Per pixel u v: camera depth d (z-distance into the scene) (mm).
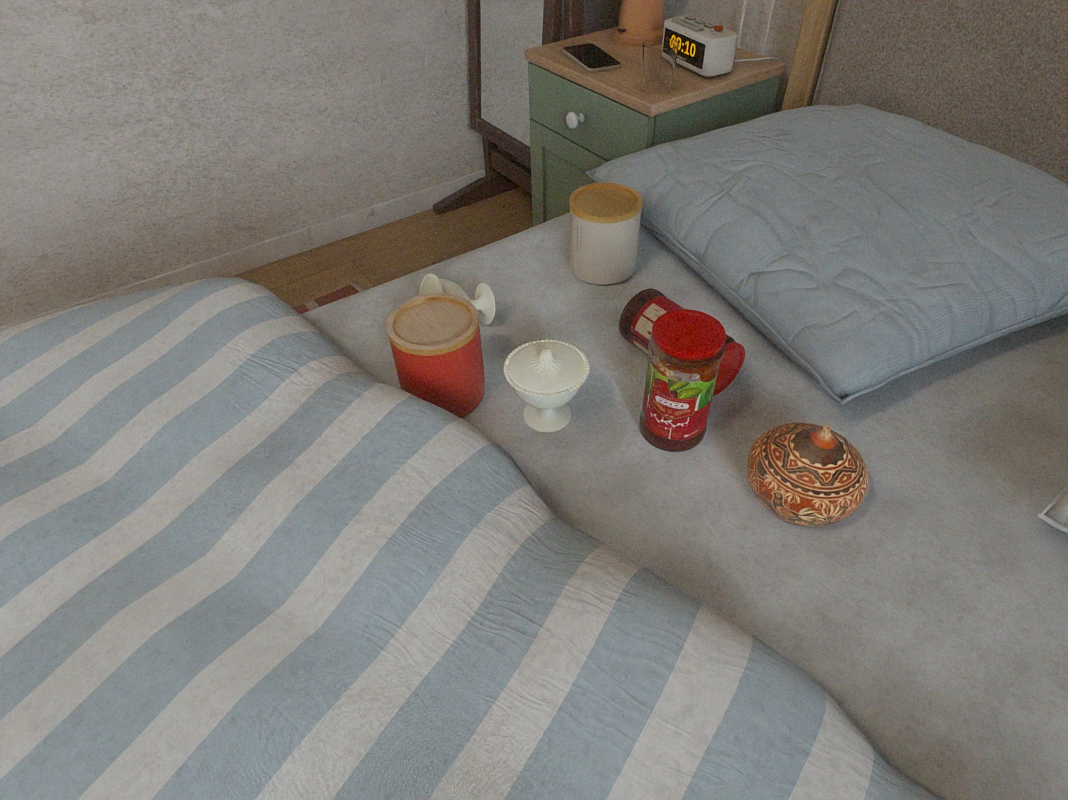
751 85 1317
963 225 774
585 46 1417
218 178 1720
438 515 538
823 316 714
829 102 1269
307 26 1636
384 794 401
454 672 456
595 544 539
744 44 1450
